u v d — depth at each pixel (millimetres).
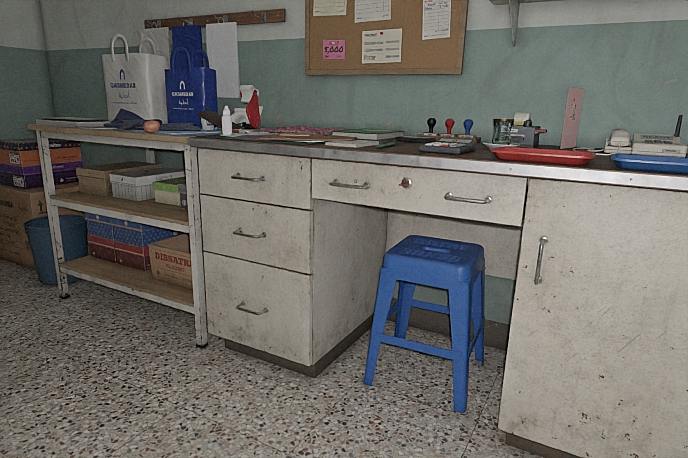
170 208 1845
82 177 2086
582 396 1107
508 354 1172
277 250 1459
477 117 1662
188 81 1965
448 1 1608
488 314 1800
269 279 1501
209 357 1698
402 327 1826
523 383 1170
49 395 1460
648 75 1399
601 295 1040
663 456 1050
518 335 1150
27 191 2415
